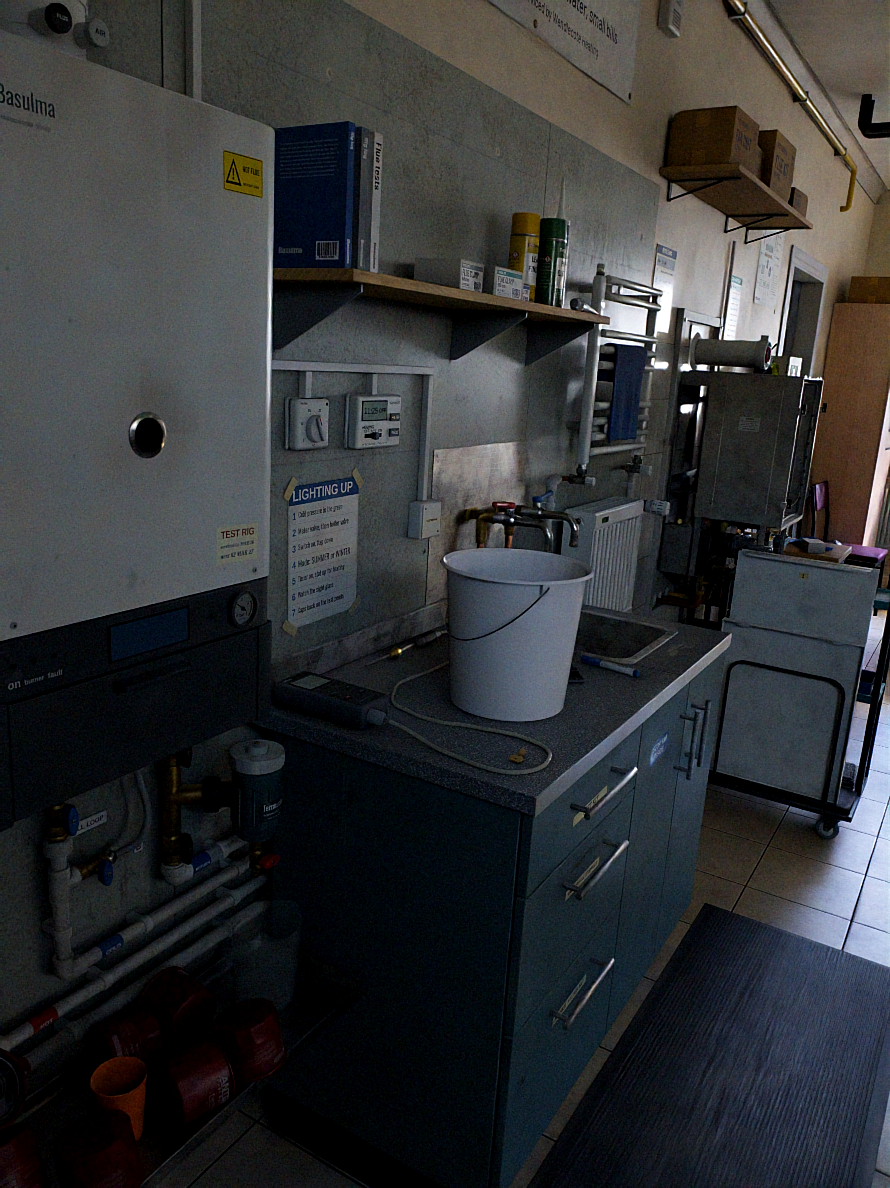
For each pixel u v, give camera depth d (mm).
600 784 1616
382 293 1629
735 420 3408
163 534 1010
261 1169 1728
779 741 3137
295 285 1501
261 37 1407
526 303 1870
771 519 3405
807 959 2449
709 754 2333
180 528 1030
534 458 2491
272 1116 1815
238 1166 1732
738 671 3167
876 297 5895
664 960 2415
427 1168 1612
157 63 1258
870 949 2516
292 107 1489
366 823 1541
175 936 1536
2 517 842
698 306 3590
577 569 1718
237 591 1130
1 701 876
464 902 1463
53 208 831
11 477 842
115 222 889
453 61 1908
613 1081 1990
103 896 1442
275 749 1488
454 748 1504
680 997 2269
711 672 2191
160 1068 1298
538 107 2244
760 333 4495
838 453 6131
